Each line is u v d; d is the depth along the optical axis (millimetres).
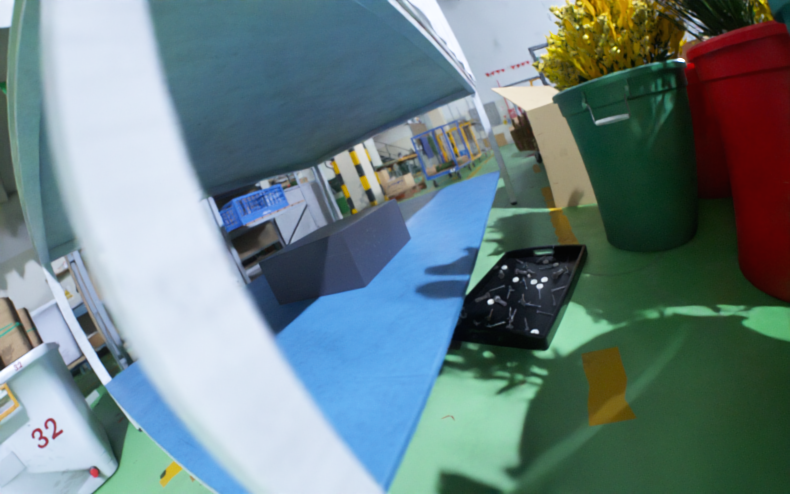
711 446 187
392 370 318
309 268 670
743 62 181
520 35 9741
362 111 1281
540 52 9738
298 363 414
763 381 188
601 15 407
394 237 793
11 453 254
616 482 237
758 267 298
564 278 729
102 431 715
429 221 1026
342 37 537
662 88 439
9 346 372
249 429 80
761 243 279
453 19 10482
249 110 707
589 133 642
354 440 233
